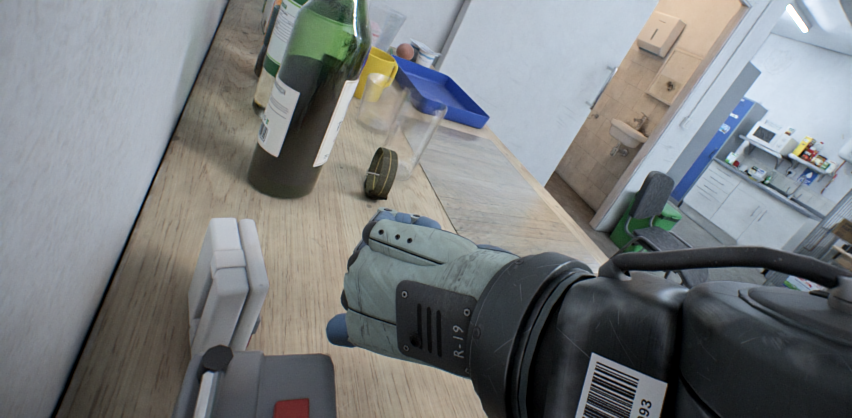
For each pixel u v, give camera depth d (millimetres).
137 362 226
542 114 2024
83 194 144
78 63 104
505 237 561
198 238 318
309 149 391
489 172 755
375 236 174
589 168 3835
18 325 113
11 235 92
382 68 751
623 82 3735
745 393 77
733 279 3889
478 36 1628
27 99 82
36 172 96
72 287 166
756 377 75
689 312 98
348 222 425
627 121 3603
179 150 397
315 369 158
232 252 237
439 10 1570
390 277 166
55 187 113
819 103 4910
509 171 816
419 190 563
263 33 828
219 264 226
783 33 5283
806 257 96
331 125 394
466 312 146
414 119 815
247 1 994
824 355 69
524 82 1862
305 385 151
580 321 109
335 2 347
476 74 1720
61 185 117
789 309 86
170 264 287
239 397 137
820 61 4997
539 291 128
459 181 653
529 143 2093
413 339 158
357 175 518
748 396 76
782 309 87
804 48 5167
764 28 2830
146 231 301
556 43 1826
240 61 656
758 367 75
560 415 108
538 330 120
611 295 110
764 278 4485
